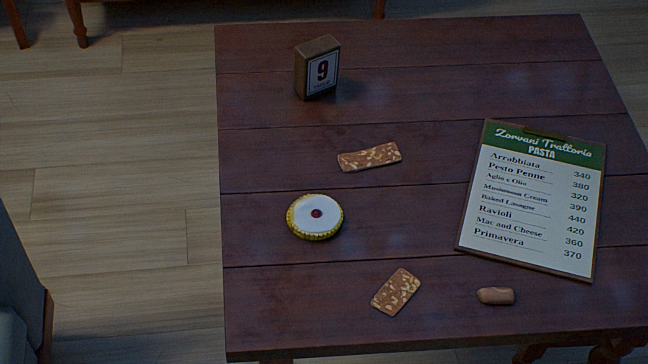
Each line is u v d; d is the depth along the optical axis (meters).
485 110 1.256
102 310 1.888
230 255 1.067
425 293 1.038
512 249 1.078
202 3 2.629
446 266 1.066
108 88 2.363
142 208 2.084
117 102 2.327
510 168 1.169
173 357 1.817
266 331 0.996
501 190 1.142
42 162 2.174
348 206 1.126
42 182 2.130
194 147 2.225
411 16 2.618
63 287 1.925
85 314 1.880
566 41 1.368
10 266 1.405
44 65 2.418
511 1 2.685
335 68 1.236
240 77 1.287
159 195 2.113
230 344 0.983
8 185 2.119
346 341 0.991
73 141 2.226
